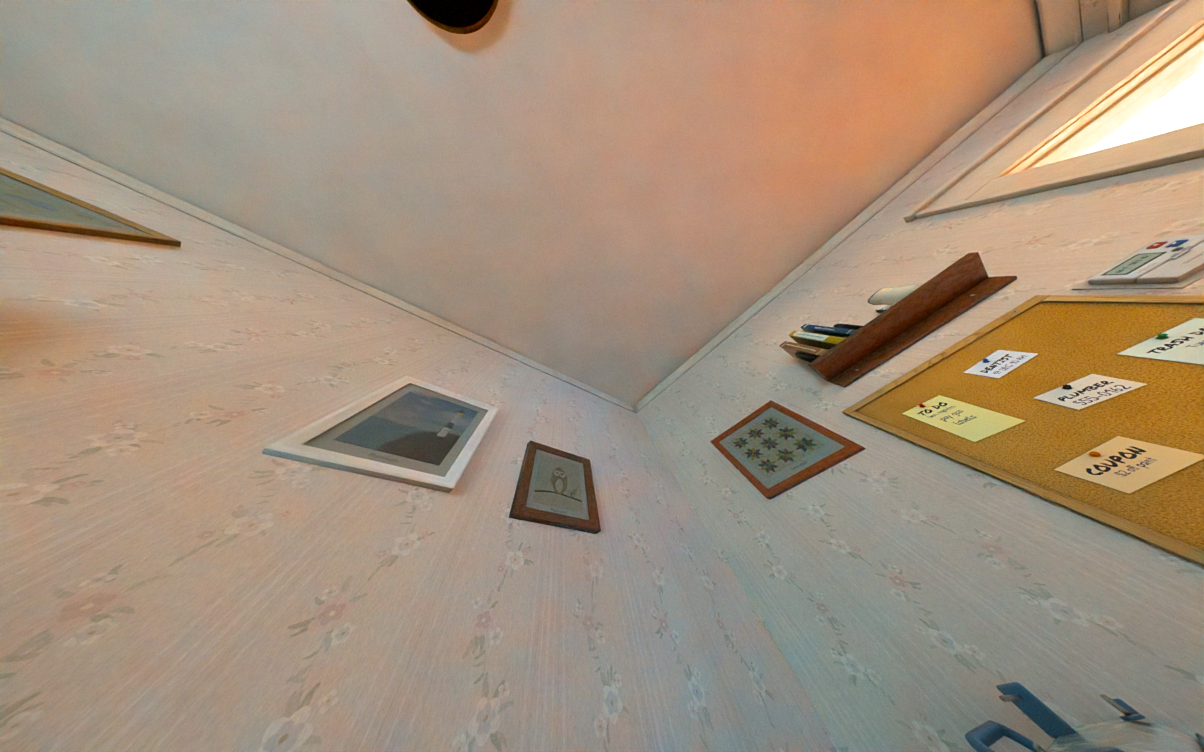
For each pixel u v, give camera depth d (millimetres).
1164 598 324
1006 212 734
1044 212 666
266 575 269
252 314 602
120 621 209
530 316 1262
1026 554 408
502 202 995
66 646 190
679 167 998
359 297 994
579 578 450
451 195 965
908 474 560
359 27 731
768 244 1201
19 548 213
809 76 896
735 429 959
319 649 247
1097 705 317
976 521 461
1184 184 519
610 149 944
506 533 452
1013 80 967
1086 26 854
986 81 960
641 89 866
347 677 241
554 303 1240
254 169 866
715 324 1409
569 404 1162
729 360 1258
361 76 781
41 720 167
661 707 348
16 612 192
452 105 836
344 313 827
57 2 656
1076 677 334
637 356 1467
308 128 828
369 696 238
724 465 918
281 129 822
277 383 476
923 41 880
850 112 964
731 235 1160
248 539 285
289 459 376
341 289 973
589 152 942
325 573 293
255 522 300
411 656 273
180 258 644
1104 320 483
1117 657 324
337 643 255
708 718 365
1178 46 673
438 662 279
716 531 796
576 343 1375
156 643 209
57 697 175
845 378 771
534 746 263
